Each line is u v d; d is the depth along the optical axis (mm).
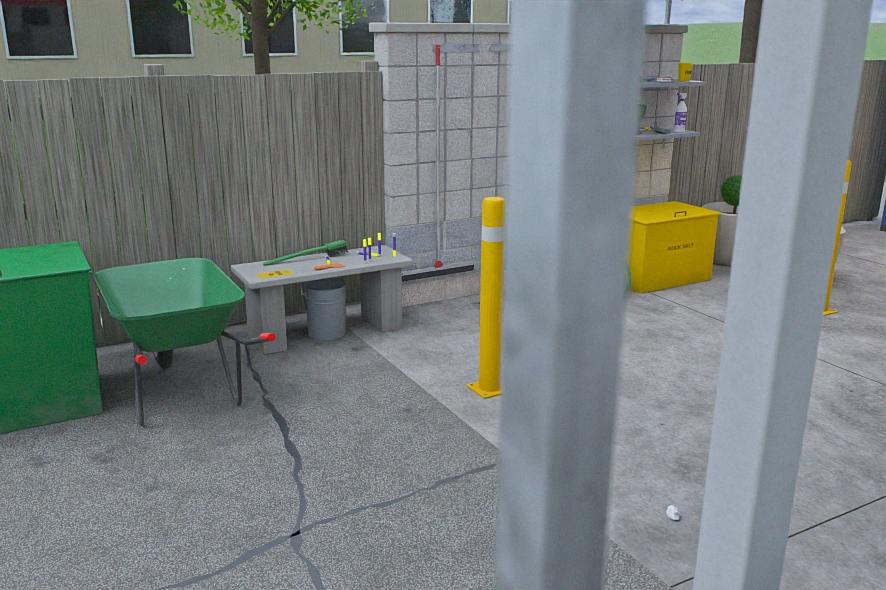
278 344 4635
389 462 3476
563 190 478
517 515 576
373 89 4979
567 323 508
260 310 4530
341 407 3977
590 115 472
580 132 472
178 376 4321
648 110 5983
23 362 3652
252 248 4888
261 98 4661
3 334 3576
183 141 4516
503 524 596
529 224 509
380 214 5239
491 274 3938
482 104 5286
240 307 4949
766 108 1112
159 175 4505
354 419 3856
